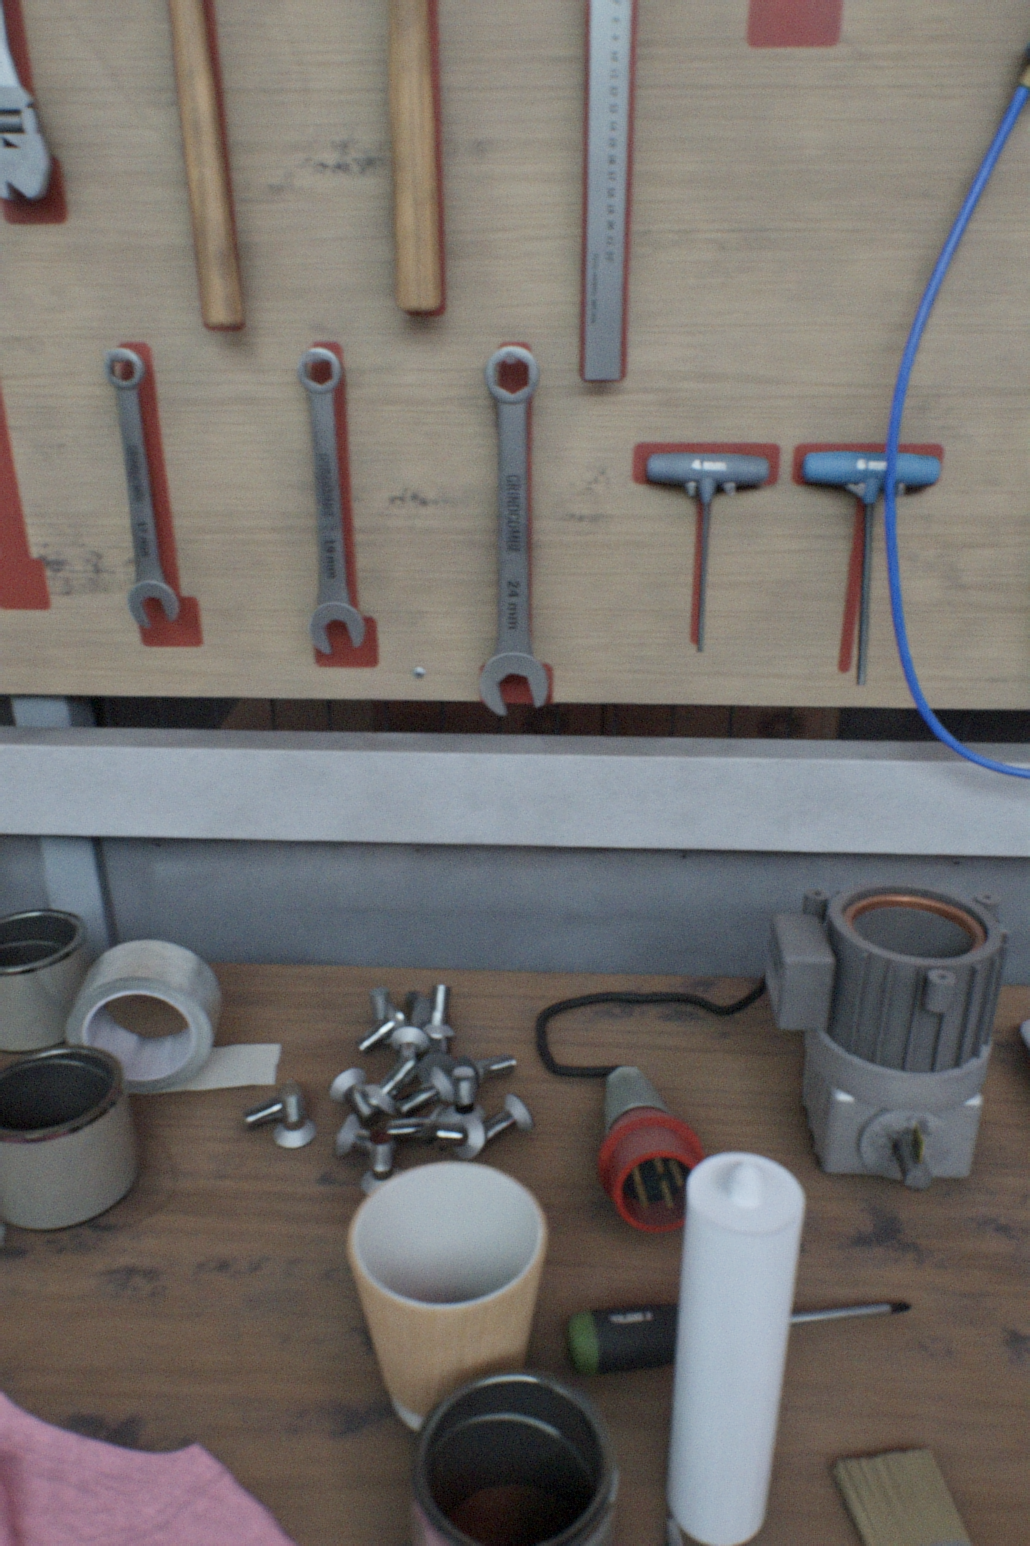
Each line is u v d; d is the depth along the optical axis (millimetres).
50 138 812
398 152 765
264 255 834
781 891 1063
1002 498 873
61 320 860
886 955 720
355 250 829
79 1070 803
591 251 798
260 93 793
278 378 868
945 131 779
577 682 951
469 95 787
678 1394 547
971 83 767
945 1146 766
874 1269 719
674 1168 741
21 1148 720
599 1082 884
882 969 723
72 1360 661
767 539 895
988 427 853
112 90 797
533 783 960
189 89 763
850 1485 582
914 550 892
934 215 800
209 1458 604
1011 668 925
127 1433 620
